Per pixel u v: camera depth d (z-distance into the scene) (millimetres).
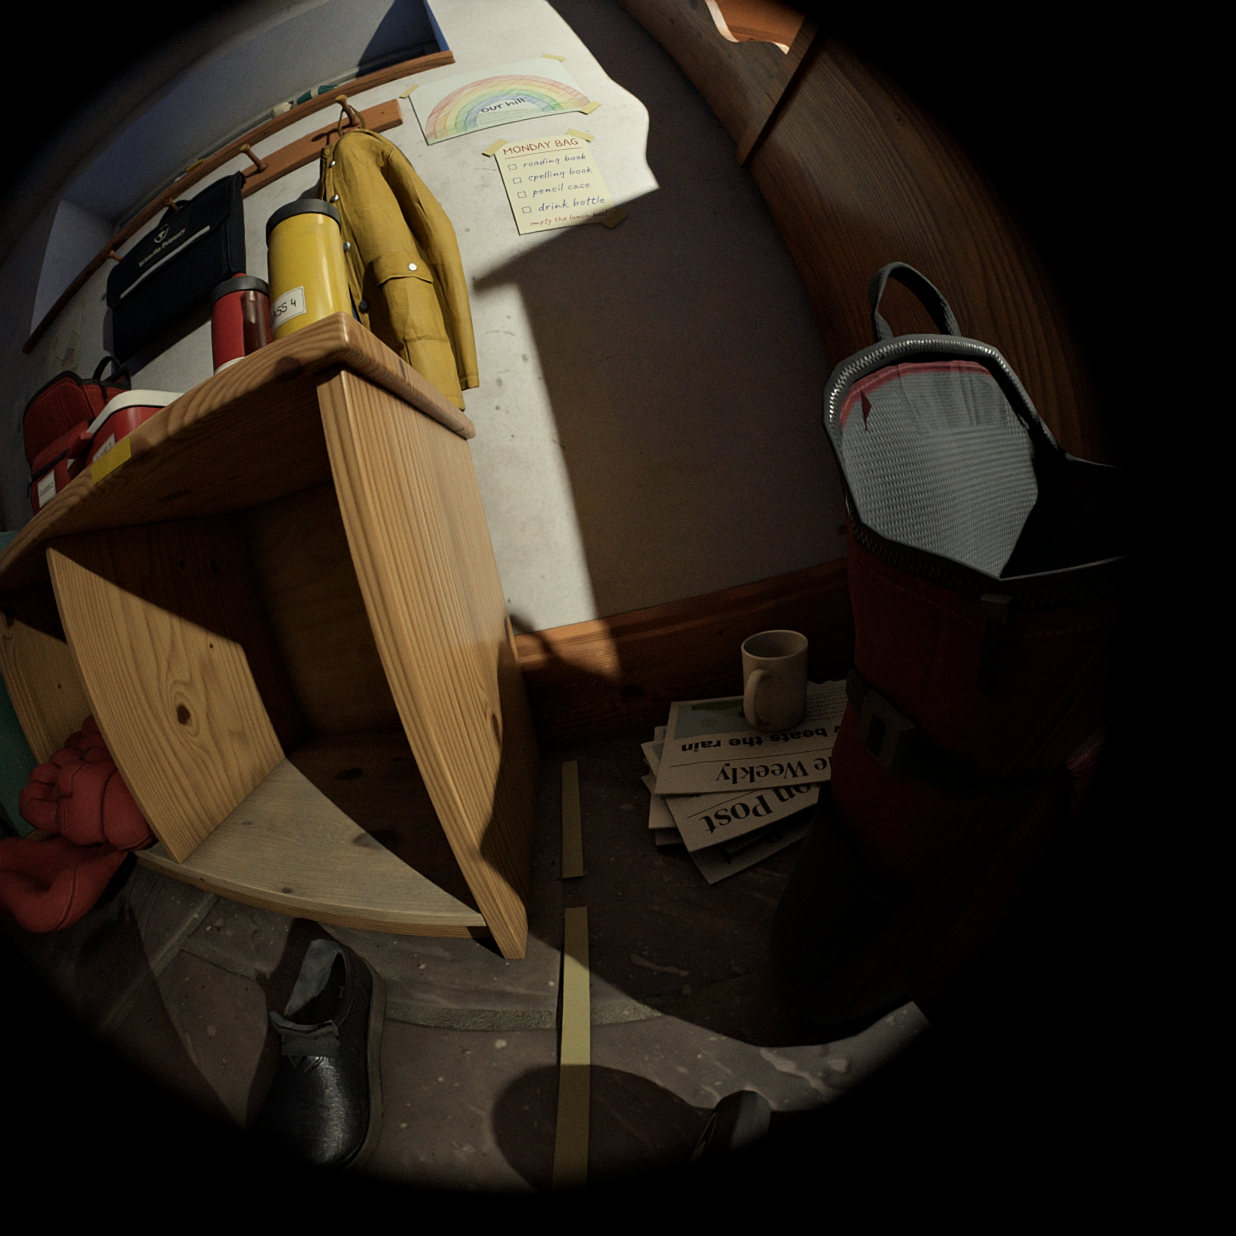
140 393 261
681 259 467
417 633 227
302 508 555
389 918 256
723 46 231
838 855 130
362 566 205
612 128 428
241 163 490
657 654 545
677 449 518
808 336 460
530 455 542
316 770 499
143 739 315
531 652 569
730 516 523
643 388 510
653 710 559
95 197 650
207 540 488
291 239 232
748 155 361
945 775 80
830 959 102
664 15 257
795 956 122
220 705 448
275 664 584
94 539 304
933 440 148
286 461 358
